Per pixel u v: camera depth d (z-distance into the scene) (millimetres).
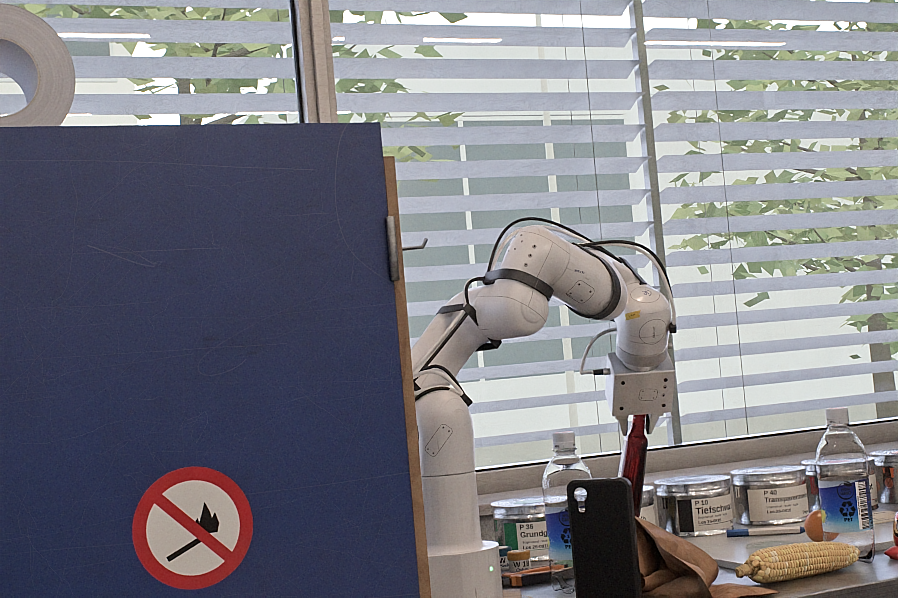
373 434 1285
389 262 1300
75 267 1191
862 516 1959
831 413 1986
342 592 1263
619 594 1729
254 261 1253
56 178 1190
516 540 2255
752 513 2449
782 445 2989
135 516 1195
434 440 1801
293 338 1262
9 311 1167
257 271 1253
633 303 2042
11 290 1169
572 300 1983
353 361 1283
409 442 1306
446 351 1969
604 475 2814
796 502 2441
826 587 1815
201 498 1218
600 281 1979
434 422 1803
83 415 1184
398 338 1310
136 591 1191
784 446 2991
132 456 1198
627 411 2132
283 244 1265
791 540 2162
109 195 1207
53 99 1372
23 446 1163
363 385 1285
